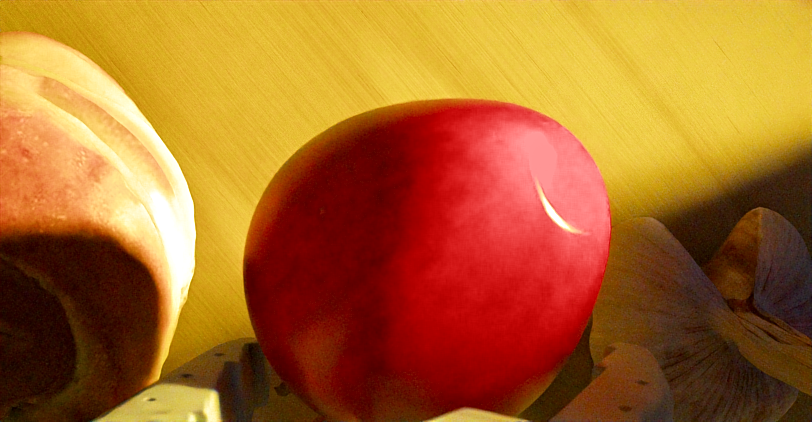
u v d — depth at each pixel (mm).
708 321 207
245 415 161
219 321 246
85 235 200
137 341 207
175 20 240
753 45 241
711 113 242
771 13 240
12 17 239
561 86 242
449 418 110
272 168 243
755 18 240
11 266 197
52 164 200
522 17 240
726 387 208
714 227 245
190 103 242
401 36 240
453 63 241
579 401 141
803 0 240
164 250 211
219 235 244
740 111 242
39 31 240
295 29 240
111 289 202
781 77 241
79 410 206
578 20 240
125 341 205
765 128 243
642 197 244
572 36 240
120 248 203
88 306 200
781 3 240
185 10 239
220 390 150
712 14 240
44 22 239
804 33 240
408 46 241
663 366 210
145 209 208
